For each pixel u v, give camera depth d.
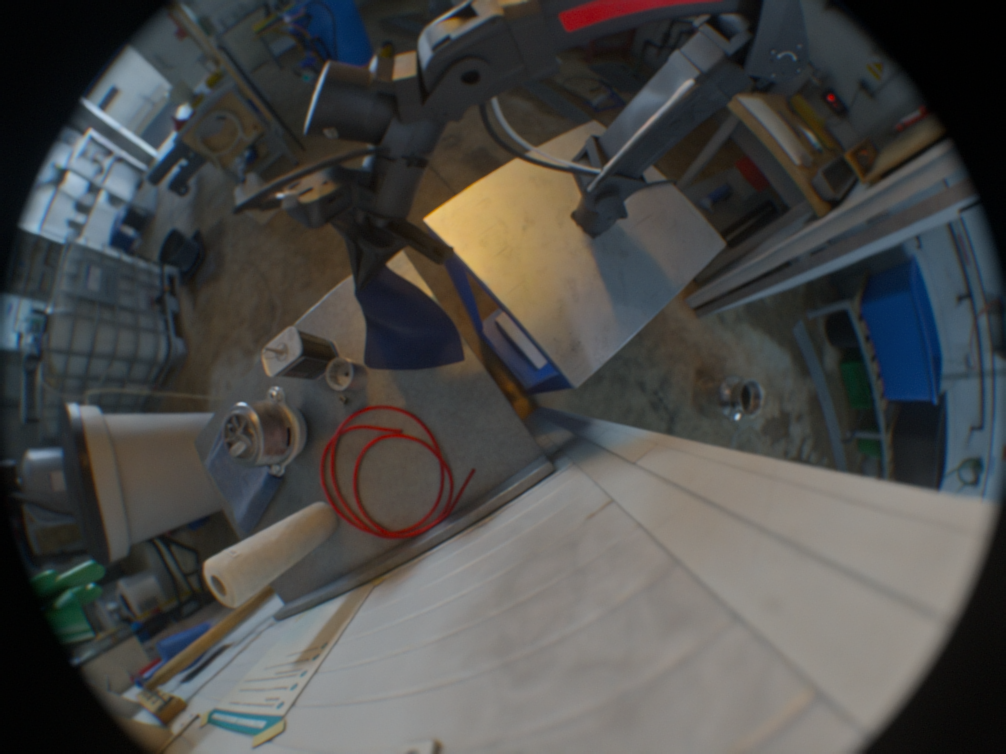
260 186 1.117
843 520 0.057
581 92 1.357
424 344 0.432
